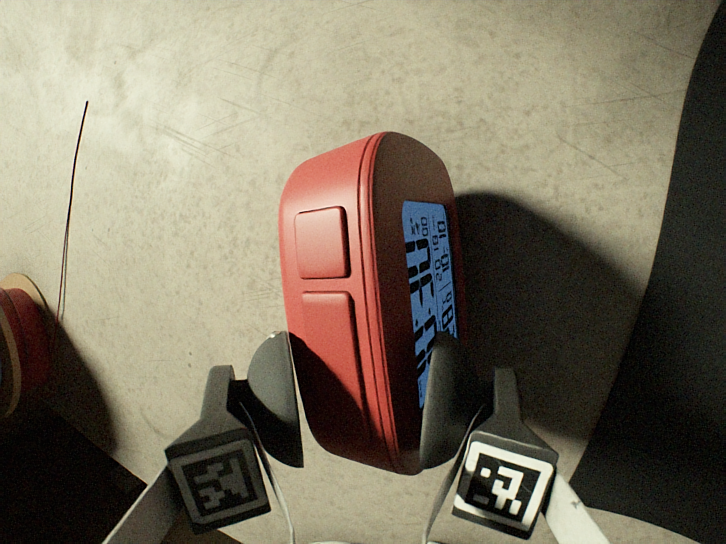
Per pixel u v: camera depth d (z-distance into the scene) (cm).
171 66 22.6
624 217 16.7
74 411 30.3
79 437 92.5
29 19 26.5
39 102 27.3
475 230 18.9
